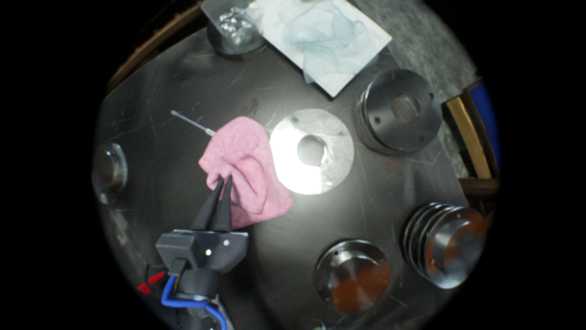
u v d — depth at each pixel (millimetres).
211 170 342
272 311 381
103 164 374
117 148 392
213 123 402
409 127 327
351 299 339
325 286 356
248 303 382
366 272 342
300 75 408
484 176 861
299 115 347
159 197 393
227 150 372
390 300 382
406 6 1080
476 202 840
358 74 409
